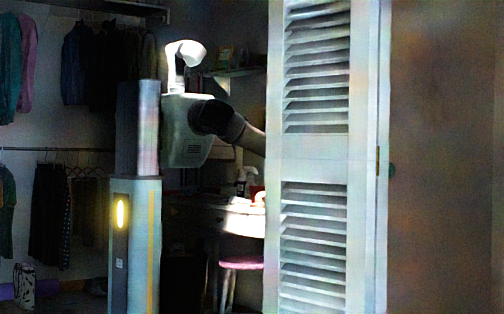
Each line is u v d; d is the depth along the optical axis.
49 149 4.778
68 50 5.001
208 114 2.540
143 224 2.553
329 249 1.516
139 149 2.570
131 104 2.609
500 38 2.003
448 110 1.902
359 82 1.448
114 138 5.394
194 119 2.599
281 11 1.616
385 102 1.461
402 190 1.801
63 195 4.657
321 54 1.550
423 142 1.845
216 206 3.782
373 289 1.449
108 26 4.982
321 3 1.638
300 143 1.567
